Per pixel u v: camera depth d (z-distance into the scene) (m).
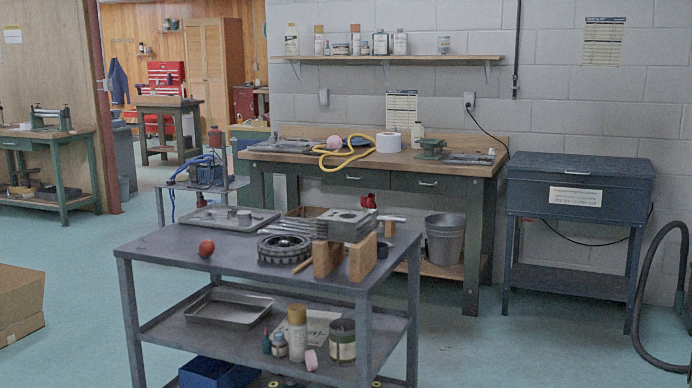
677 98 3.216
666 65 3.199
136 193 6.373
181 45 9.771
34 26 5.394
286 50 3.947
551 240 3.682
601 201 3.049
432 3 3.609
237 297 2.519
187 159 8.204
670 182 3.333
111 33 10.284
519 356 2.988
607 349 3.038
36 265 4.315
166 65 9.515
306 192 4.294
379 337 2.217
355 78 3.927
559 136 3.510
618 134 3.379
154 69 9.629
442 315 3.450
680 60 3.165
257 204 3.824
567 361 2.932
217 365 2.603
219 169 4.182
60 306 3.630
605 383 2.737
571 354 2.997
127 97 10.491
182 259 2.019
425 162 3.317
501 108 3.603
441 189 3.308
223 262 1.987
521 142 3.606
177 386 2.478
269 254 1.960
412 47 3.726
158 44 9.947
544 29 3.400
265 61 9.228
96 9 5.125
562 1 3.322
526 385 2.735
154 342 2.190
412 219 4.018
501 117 3.617
